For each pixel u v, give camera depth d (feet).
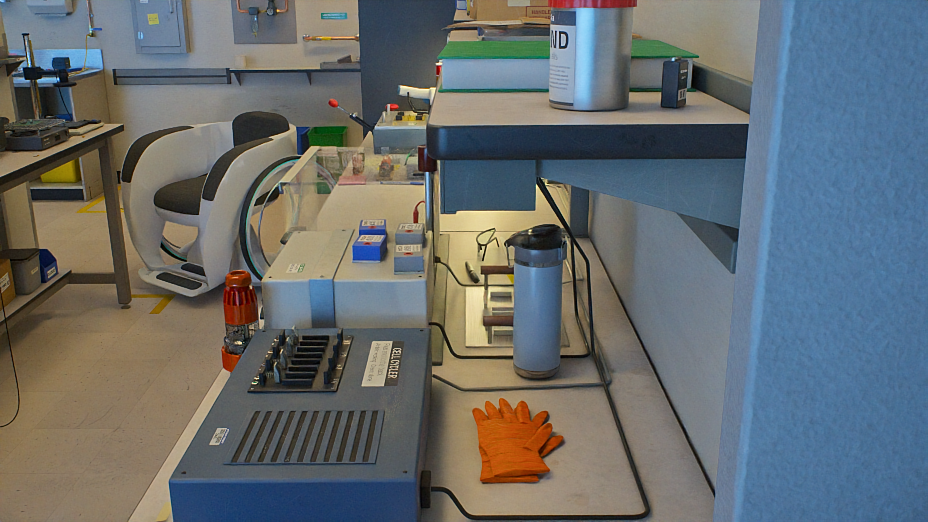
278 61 22.285
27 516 8.798
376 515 3.346
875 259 0.287
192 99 22.581
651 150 2.571
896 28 0.265
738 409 0.310
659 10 4.894
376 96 13.429
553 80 2.839
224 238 14.116
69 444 10.160
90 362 12.342
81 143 12.178
